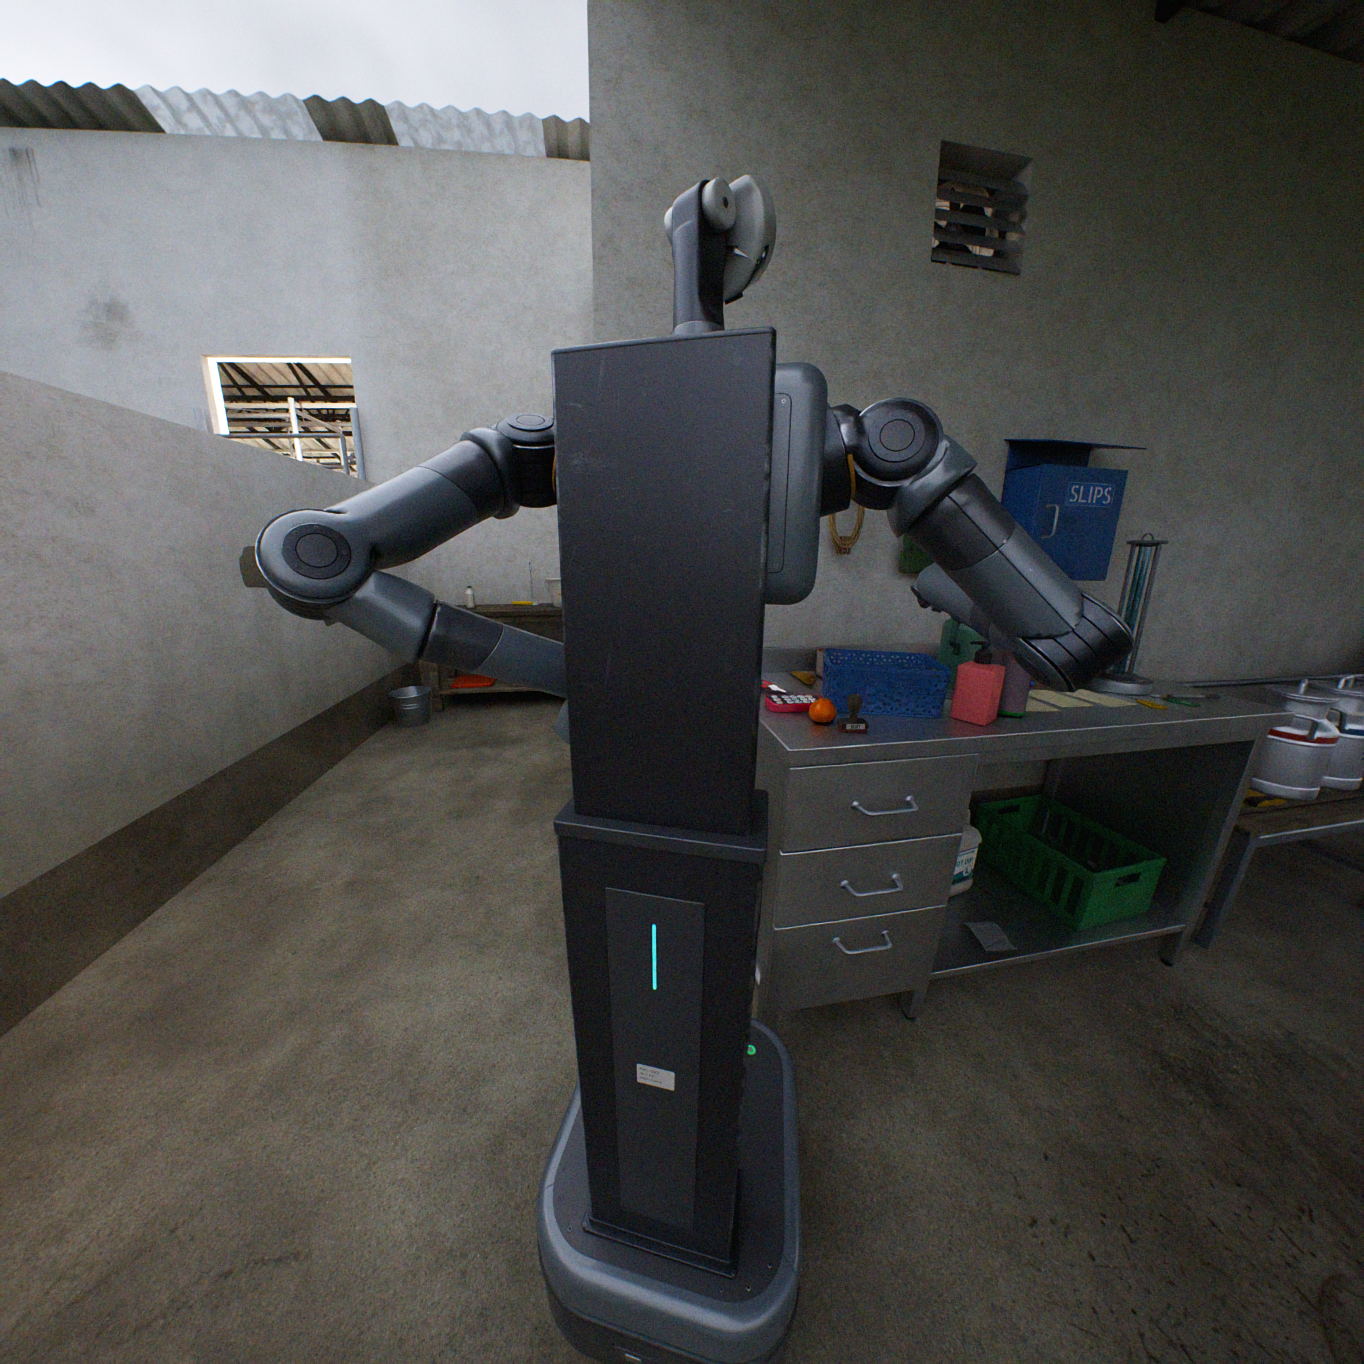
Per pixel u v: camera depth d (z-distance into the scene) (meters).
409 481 0.460
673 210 0.469
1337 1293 0.664
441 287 3.260
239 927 1.447
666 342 0.337
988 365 1.294
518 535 3.788
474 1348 0.646
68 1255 0.712
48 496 1.222
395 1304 0.687
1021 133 1.146
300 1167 0.855
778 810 0.948
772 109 1.062
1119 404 1.381
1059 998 1.214
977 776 1.669
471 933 1.463
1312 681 1.522
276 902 1.564
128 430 1.453
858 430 0.469
